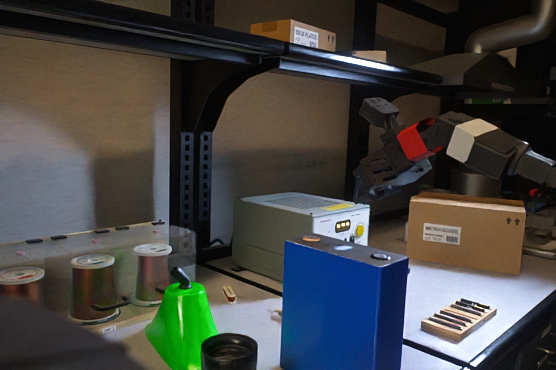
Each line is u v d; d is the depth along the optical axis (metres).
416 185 2.426
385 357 0.635
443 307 1.017
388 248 1.486
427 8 2.043
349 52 1.308
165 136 1.326
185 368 0.715
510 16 2.582
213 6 1.227
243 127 1.531
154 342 0.791
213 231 1.490
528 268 1.330
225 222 1.522
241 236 1.216
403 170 0.716
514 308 1.027
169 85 1.316
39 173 1.095
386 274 0.612
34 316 0.178
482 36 1.765
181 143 1.204
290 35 1.125
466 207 1.301
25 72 1.050
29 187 1.083
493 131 0.617
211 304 0.985
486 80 1.665
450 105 2.294
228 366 0.590
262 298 1.029
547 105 2.112
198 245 1.280
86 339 0.165
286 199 1.249
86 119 1.160
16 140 1.052
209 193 1.287
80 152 1.158
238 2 1.458
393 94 1.648
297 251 0.701
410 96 2.279
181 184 1.218
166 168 1.340
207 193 1.282
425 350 0.832
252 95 1.543
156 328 0.792
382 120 0.717
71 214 1.160
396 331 0.648
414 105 2.317
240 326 0.885
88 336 0.168
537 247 1.458
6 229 1.058
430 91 2.115
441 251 1.341
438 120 0.637
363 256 0.644
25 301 0.193
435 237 1.343
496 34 1.730
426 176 2.494
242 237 1.214
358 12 1.729
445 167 2.333
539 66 3.647
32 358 0.139
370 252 0.666
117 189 1.239
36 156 1.086
